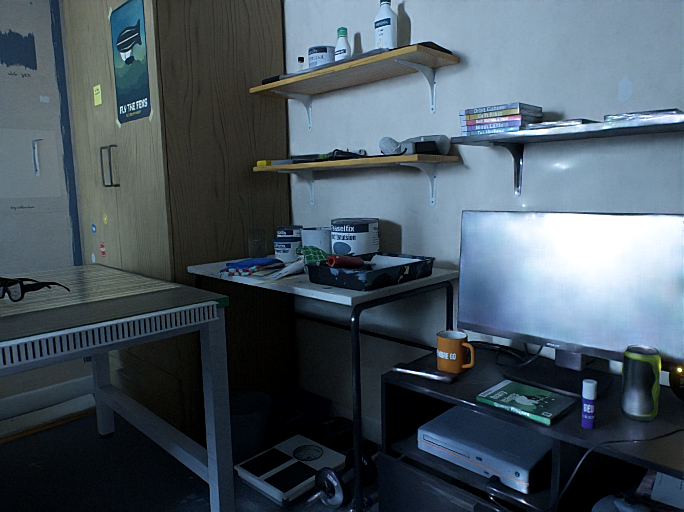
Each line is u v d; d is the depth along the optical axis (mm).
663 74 1175
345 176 1937
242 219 2010
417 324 1767
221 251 1952
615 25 1234
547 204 1399
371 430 1965
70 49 2272
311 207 2095
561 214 1188
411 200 1728
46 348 1010
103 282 1580
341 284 1359
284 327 2206
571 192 1350
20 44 2196
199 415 1936
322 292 1324
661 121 1018
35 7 2226
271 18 2039
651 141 1207
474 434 1262
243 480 1706
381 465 1328
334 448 1891
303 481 1621
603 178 1290
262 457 1772
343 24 1861
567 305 1186
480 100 1507
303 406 2209
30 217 2272
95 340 1075
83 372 2483
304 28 2009
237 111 1957
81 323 1093
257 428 1824
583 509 1059
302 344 2236
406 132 1712
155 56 1716
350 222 1667
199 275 1843
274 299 2155
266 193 2085
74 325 1078
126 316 1149
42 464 1857
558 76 1342
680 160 1170
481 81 1499
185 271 1850
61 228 2365
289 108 2126
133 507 1591
